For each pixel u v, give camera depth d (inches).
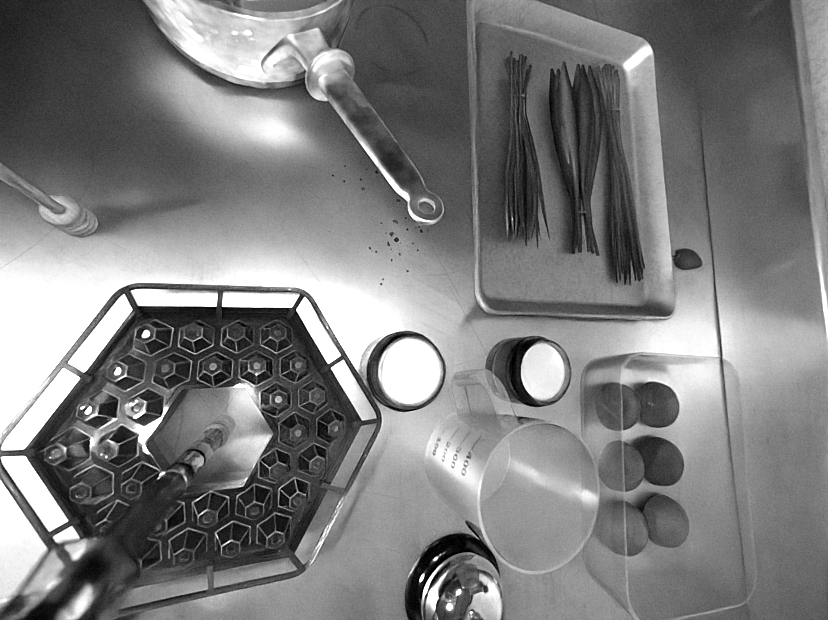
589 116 15.69
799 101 15.91
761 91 17.18
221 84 12.12
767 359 16.40
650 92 17.48
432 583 11.51
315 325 12.20
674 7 20.13
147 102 11.37
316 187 12.73
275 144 12.45
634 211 16.41
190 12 9.57
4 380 9.58
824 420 14.64
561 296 15.44
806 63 16.26
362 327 12.68
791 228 15.87
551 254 15.53
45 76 10.63
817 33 16.27
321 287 12.40
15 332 9.76
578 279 15.83
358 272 12.86
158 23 10.98
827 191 15.66
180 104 11.66
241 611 10.62
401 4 14.66
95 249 10.51
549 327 15.12
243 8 9.96
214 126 11.90
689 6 20.55
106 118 10.98
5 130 10.20
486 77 15.53
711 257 18.79
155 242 11.00
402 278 13.34
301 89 12.96
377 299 12.96
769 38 17.03
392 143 9.83
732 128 18.20
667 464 14.93
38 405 9.73
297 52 10.33
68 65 10.84
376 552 11.97
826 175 15.71
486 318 14.24
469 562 11.77
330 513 11.67
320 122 13.04
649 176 17.21
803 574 15.04
